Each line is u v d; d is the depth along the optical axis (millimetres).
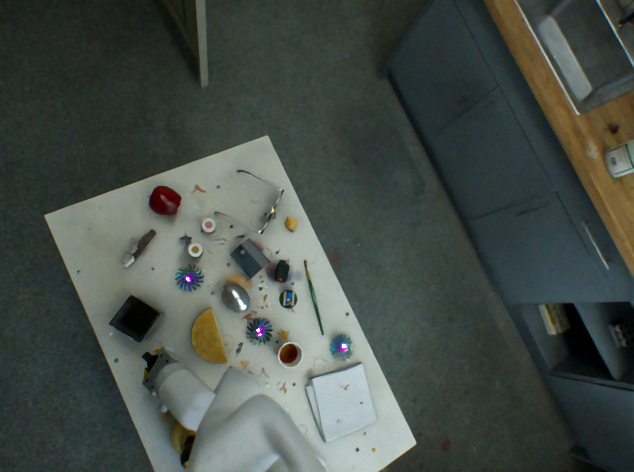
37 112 1797
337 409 984
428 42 1826
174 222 985
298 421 967
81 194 1777
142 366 904
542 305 2043
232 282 992
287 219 1034
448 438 1985
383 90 2296
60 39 1887
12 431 1546
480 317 2165
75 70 1877
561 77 1420
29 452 1546
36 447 1555
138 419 882
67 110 1832
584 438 1977
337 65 2250
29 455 1544
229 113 2030
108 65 1921
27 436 1555
